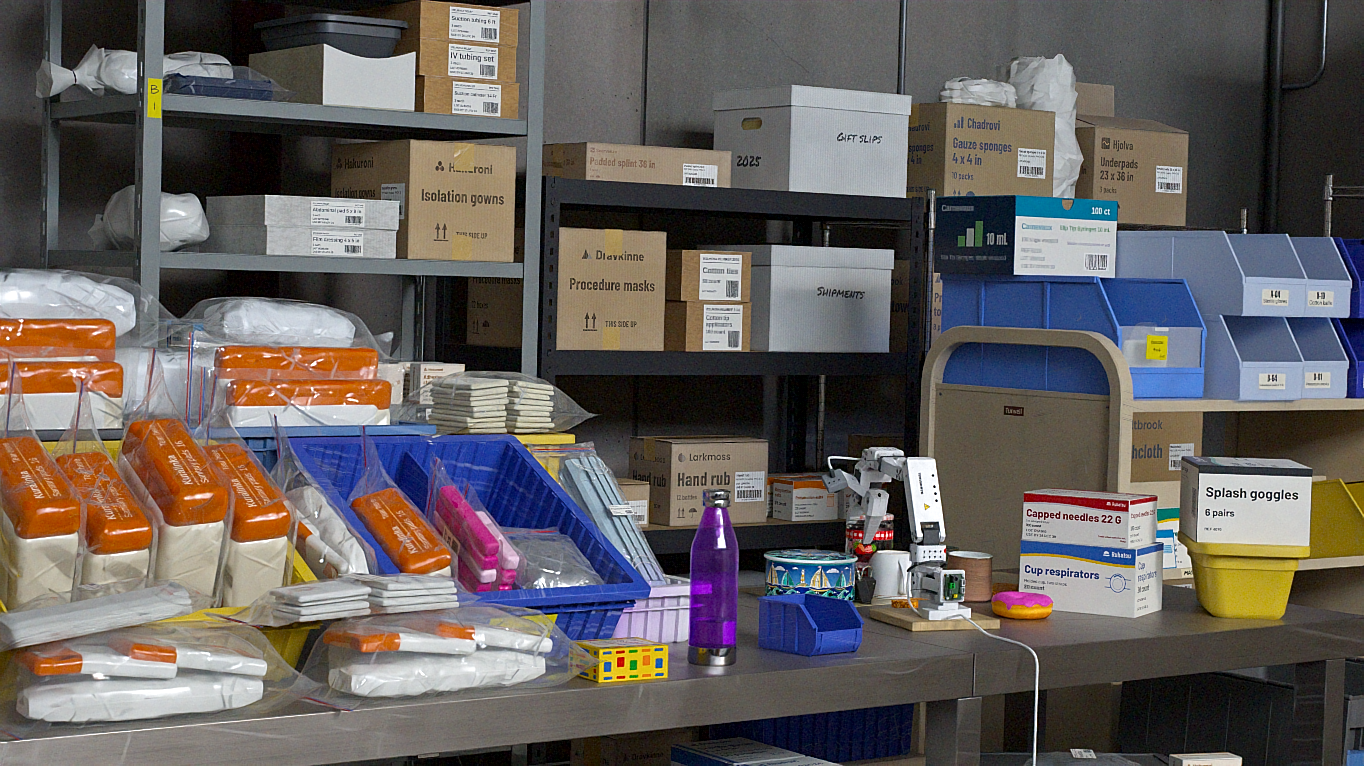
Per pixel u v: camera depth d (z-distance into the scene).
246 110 4.779
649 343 5.626
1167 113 7.489
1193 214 7.579
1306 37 7.638
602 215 6.278
